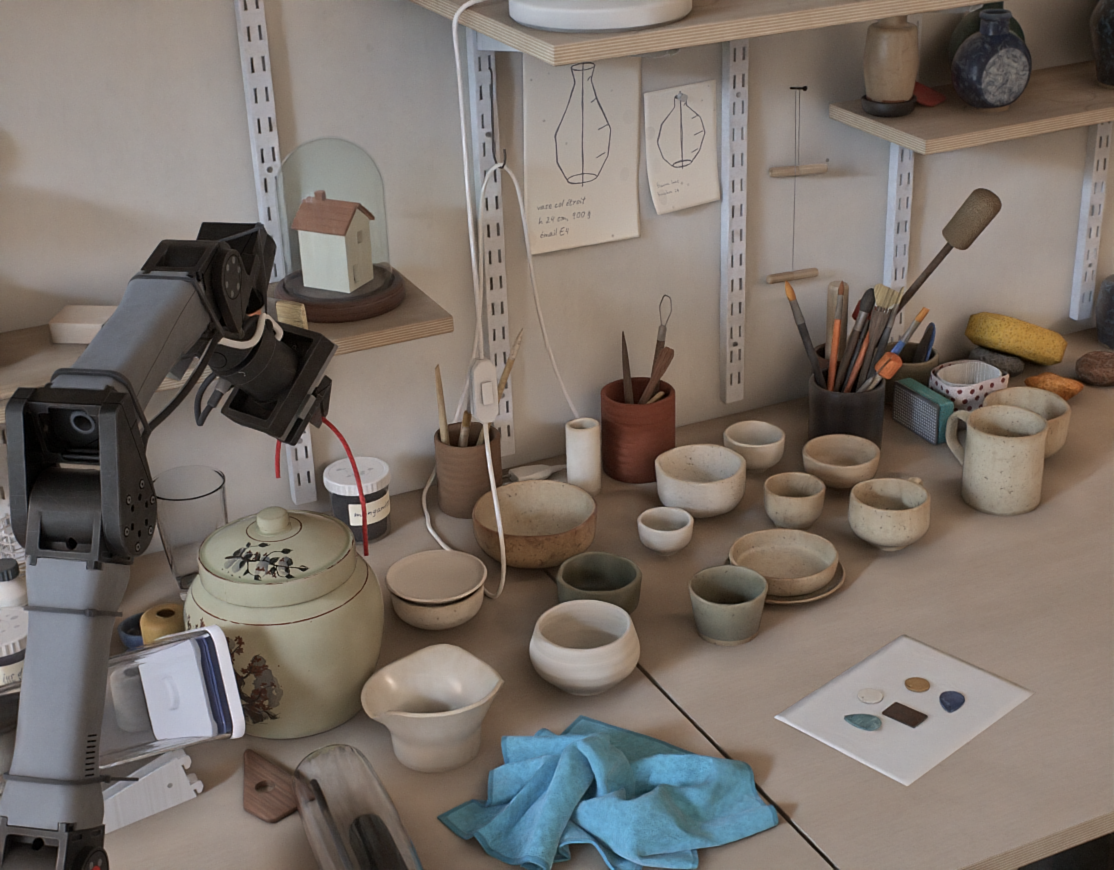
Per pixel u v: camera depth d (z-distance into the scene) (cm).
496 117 187.5
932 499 195.7
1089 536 186.5
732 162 204.8
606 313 205.4
